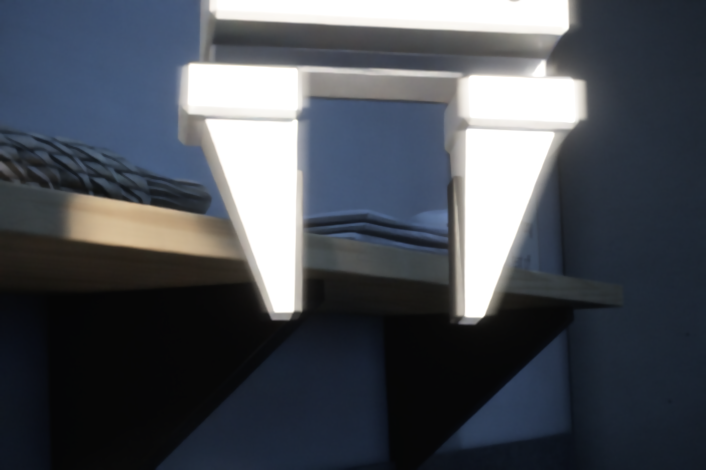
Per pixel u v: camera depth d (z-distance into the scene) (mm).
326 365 1442
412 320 1563
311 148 1446
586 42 2190
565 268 2180
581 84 2188
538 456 1993
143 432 1015
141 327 1020
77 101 1096
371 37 377
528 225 2015
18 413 1008
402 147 1655
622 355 2146
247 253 382
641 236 2147
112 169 878
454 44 381
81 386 1032
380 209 1588
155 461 1026
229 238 823
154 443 1012
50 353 1045
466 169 382
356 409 1498
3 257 752
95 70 1120
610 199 2165
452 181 387
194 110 373
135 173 895
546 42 380
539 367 2046
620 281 2153
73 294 1038
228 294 1001
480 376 1536
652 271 2139
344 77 387
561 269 2172
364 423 1513
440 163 1758
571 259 2178
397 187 1634
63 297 1041
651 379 2131
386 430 1562
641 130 2156
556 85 385
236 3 366
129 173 891
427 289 1150
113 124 1137
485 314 1538
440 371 1550
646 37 2162
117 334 1026
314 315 1426
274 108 374
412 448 1555
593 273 2167
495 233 381
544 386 2060
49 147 843
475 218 380
